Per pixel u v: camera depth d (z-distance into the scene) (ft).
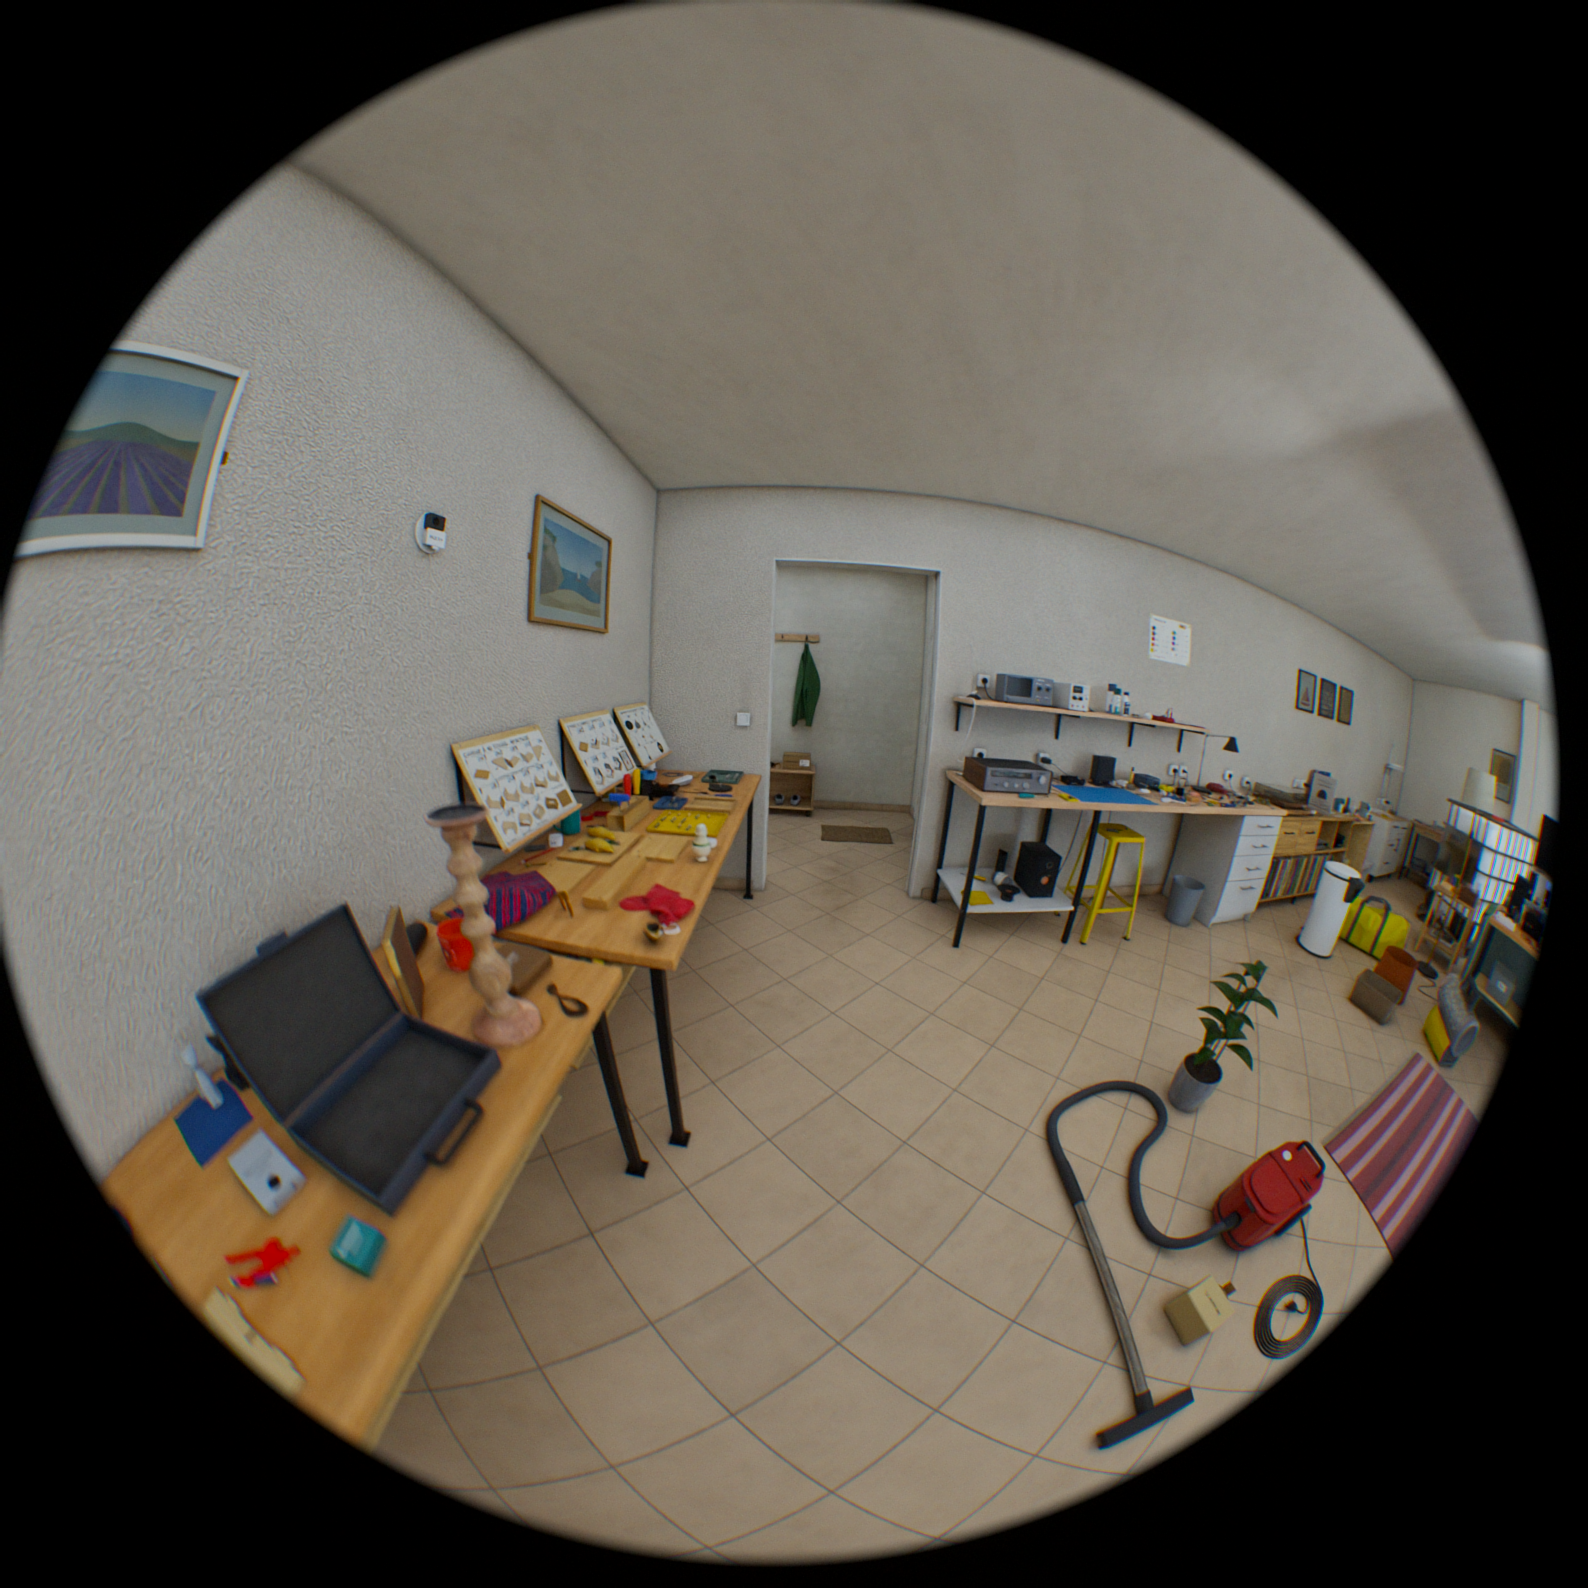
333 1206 0.714
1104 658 7.729
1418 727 5.568
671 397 4.509
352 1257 0.525
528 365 3.230
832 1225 2.771
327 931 1.560
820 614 14.143
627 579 7.041
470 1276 1.692
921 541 7.631
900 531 7.625
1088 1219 2.221
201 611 1.034
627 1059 4.723
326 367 1.202
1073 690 6.939
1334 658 6.579
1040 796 6.604
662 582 8.205
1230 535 5.078
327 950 1.525
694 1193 3.072
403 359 1.781
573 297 2.435
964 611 7.853
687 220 1.706
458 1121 1.401
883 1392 1.136
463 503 3.056
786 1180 3.273
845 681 14.557
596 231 1.676
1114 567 7.266
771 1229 2.739
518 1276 1.863
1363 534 2.381
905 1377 1.243
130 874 0.654
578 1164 3.186
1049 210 1.086
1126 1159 2.790
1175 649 7.455
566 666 5.437
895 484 7.097
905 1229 2.661
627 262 2.110
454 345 2.187
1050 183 0.826
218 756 1.283
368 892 2.483
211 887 1.197
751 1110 4.140
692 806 6.309
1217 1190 1.882
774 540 7.869
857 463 6.406
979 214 1.363
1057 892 7.594
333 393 1.371
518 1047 1.983
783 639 14.366
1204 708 7.639
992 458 5.466
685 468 6.799
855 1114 4.082
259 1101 0.941
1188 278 1.040
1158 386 2.572
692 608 8.278
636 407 4.680
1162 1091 3.496
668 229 1.785
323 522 1.737
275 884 1.673
